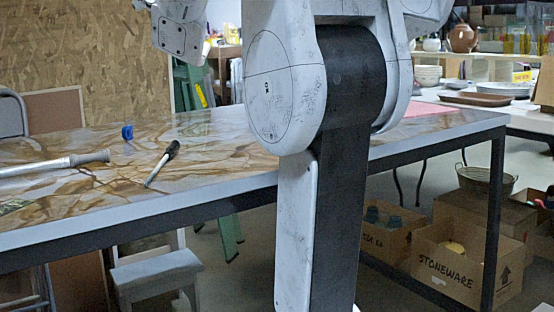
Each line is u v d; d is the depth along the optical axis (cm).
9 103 158.2
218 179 76.7
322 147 61.6
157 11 60.2
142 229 69.1
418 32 72.6
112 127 131.1
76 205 66.2
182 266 179.4
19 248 58.6
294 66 54.0
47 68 173.0
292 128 56.0
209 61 781.8
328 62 57.6
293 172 66.7
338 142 63.1
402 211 253.4
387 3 64.0
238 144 101.7
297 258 68.8
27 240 58.3
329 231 66.7
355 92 60.4
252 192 79.9
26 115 160.8
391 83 64.4
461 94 188.3
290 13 53.9
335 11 59.7
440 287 196.9
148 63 197.4
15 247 57.4
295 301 70.9
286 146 58.0
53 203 67.3
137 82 195.7
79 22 177.9
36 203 67.5
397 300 196.3
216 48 699.7
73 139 116.5
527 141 464.3
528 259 213.6
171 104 205.7
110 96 189.6
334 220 66.7
